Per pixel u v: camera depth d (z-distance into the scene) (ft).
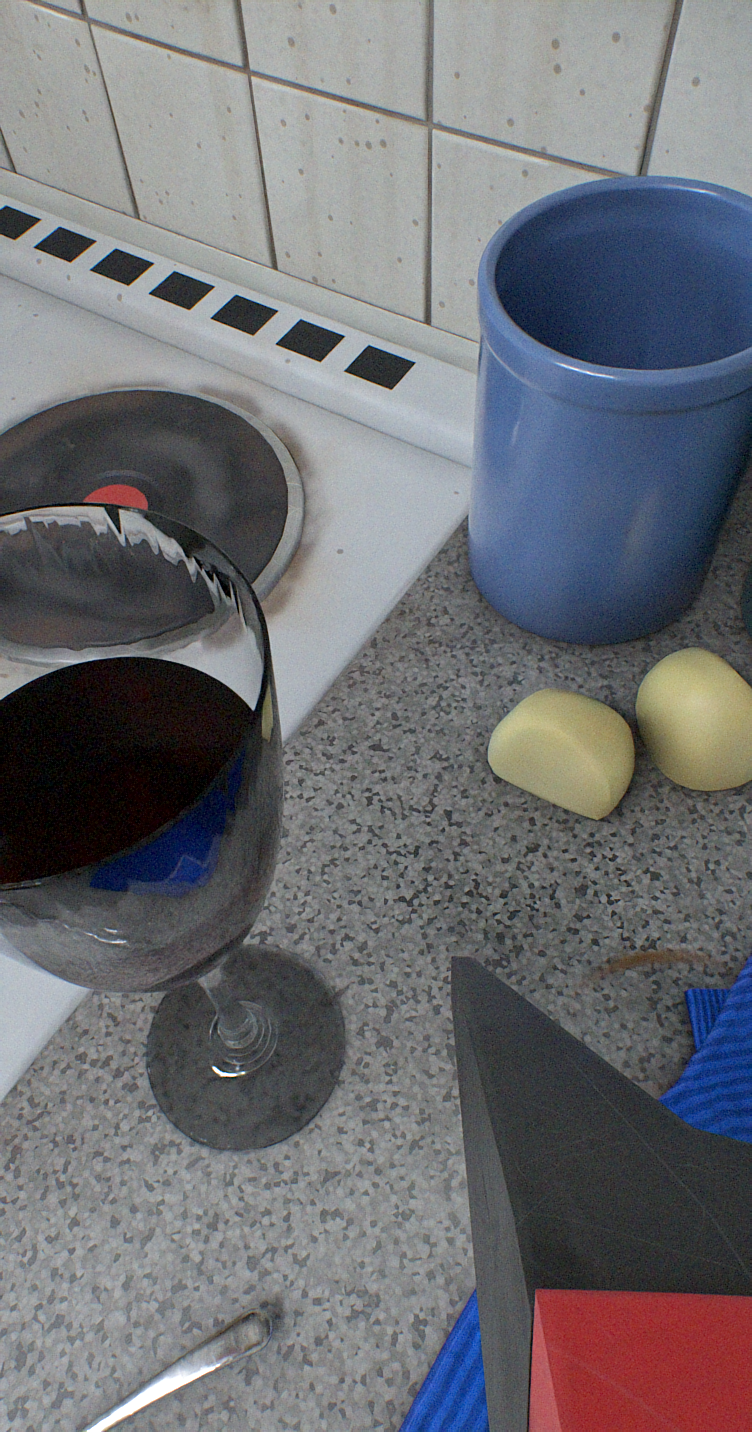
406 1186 1.068
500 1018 0.357
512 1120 0.287
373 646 1.449
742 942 1.180
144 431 1.777
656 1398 0.197
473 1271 1.023
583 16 1.296
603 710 1.244
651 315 1.333
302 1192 1.072
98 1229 1.068
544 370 1.069
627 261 1.282
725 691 1.231
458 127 1.493
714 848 1.245
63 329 1.987
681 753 1.259
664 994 1.154
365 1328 1.004
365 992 1.179
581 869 1.242
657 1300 0.214
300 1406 0.976
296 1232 1.052
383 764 1.342
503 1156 0.269
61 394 1.884
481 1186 0.315
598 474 1.149
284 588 1.597
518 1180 0.258
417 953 1.199
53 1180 1.097
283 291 1.945
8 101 2.007
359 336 1.801
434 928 1.214
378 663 1.432
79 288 1.965
